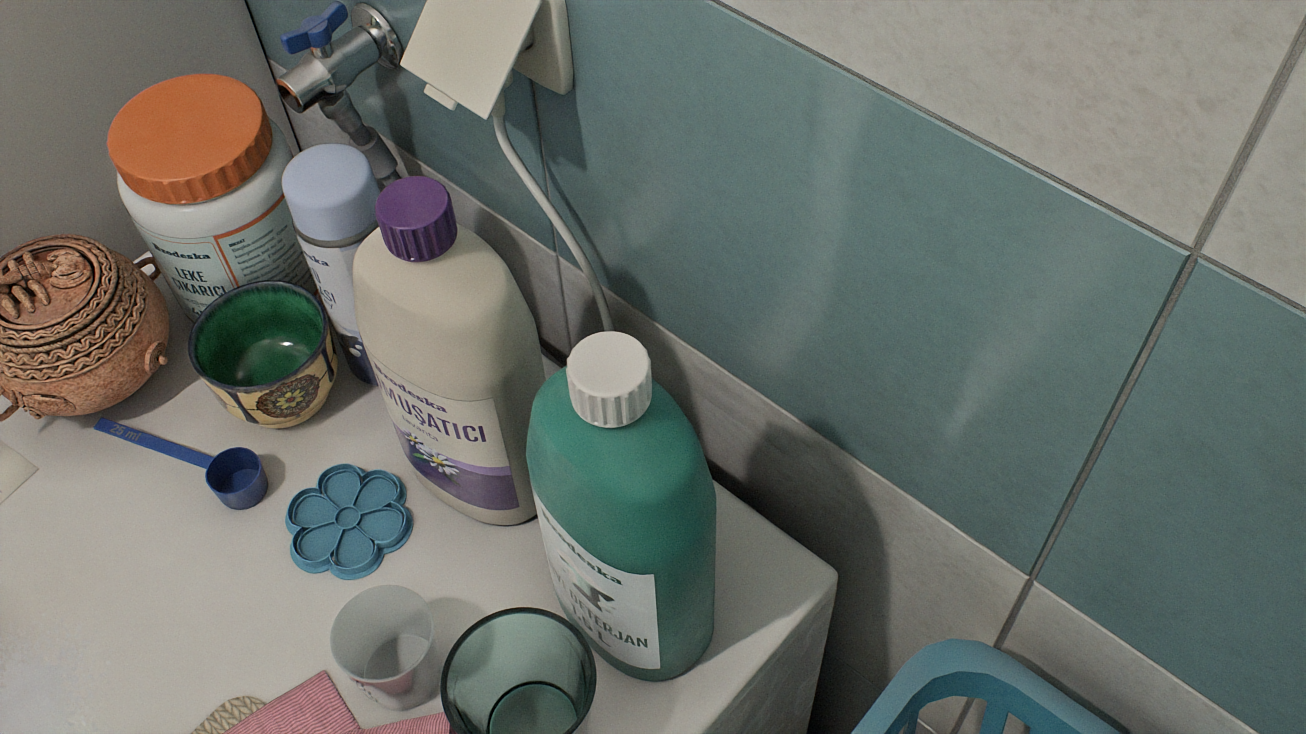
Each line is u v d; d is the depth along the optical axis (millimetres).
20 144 907
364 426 887
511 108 808
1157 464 594
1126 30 451
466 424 728
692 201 729
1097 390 589
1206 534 602
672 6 624
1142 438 589
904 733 786
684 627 712
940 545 788
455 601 804
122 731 761
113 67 932
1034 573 736
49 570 828
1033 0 471
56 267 841
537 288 965
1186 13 430
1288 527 560
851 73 568
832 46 563
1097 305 552
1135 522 635
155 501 857
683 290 806
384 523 836
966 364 647
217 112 840
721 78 634
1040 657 793
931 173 572
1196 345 527
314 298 864
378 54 861
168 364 926
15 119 894
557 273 923
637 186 761
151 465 874
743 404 851
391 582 814
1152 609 674
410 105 910
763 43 594
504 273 682
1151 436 584
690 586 674
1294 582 581
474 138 873
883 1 524
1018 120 515
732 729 810
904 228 610
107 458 879
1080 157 504
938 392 681
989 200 557
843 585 929
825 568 809
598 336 589
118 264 858
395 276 666
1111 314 550
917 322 653
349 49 846
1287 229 458
